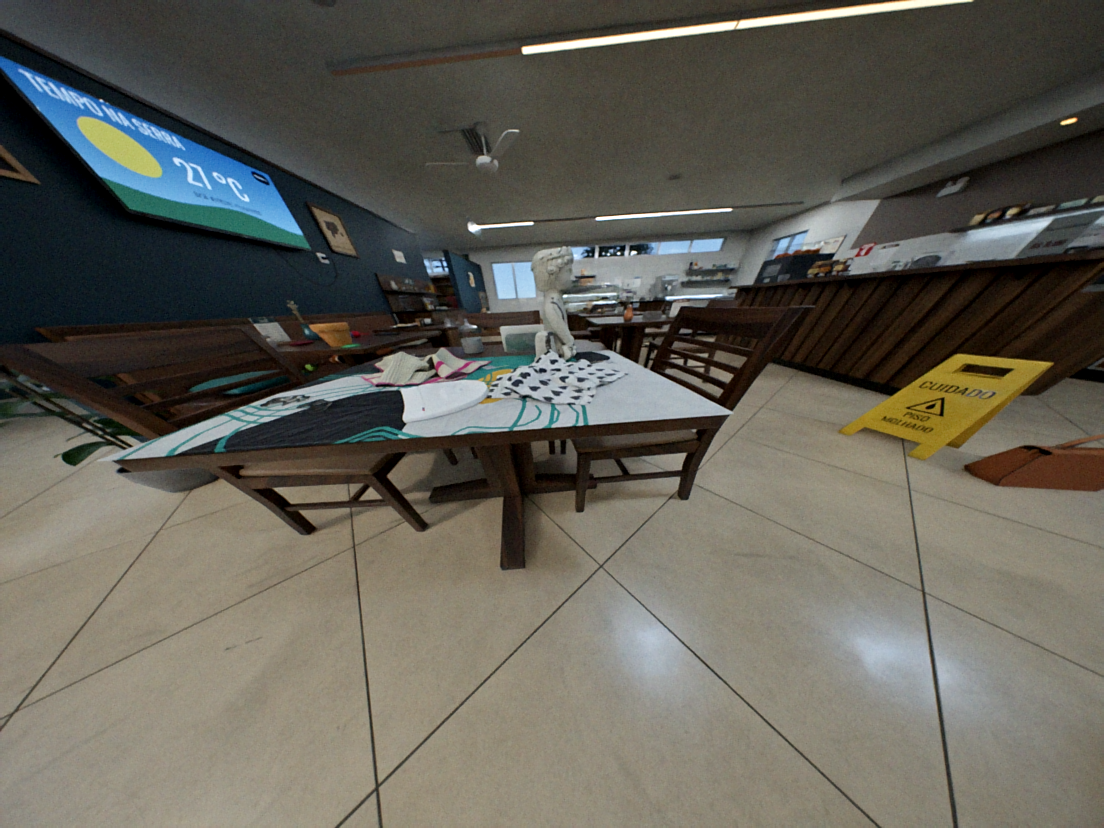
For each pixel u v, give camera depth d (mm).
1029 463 856
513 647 545
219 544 826
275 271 1693
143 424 498
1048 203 2228
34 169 917
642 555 729
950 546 715
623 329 2019
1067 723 421
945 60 1605
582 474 728
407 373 483
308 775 405
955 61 1615
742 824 352
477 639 561
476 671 512
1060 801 358
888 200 3296
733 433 1351
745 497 921
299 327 1744
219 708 479
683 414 310
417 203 3401
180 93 1592
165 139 1182
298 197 1859
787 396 1802
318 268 2000
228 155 1465
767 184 3305
